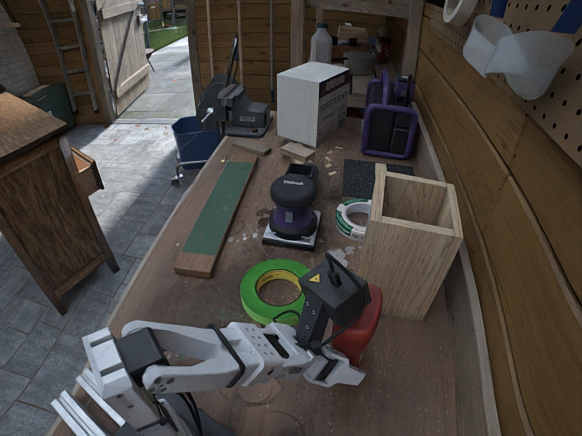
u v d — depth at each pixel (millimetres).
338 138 1039
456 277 537
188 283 601
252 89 2883
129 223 2080
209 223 698
